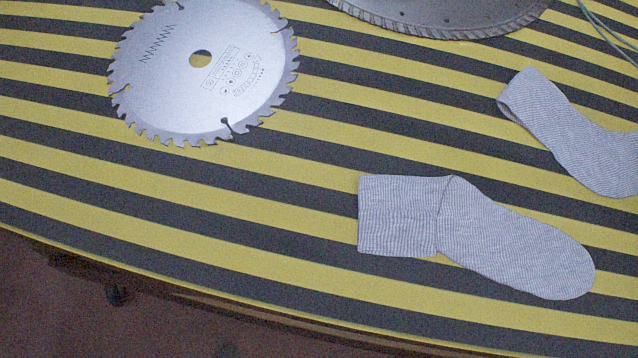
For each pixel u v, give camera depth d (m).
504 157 0.388
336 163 0.380
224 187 0.370
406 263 0.352
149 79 0.403
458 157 0.386
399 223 0.357
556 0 0.465
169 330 1.224
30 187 0.363
